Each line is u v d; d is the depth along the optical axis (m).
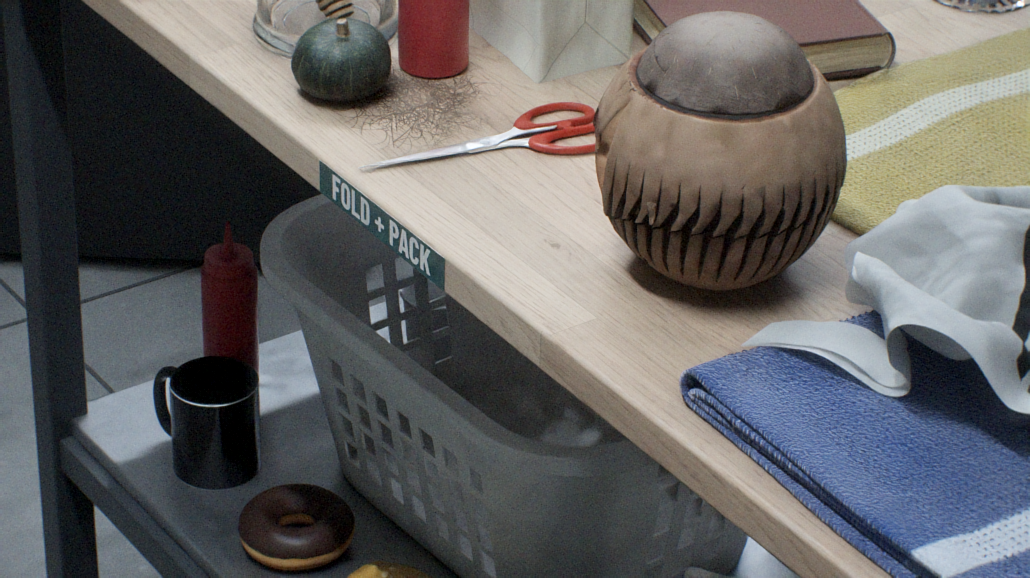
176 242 3.478
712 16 1.801
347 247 2.619
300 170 2.030
